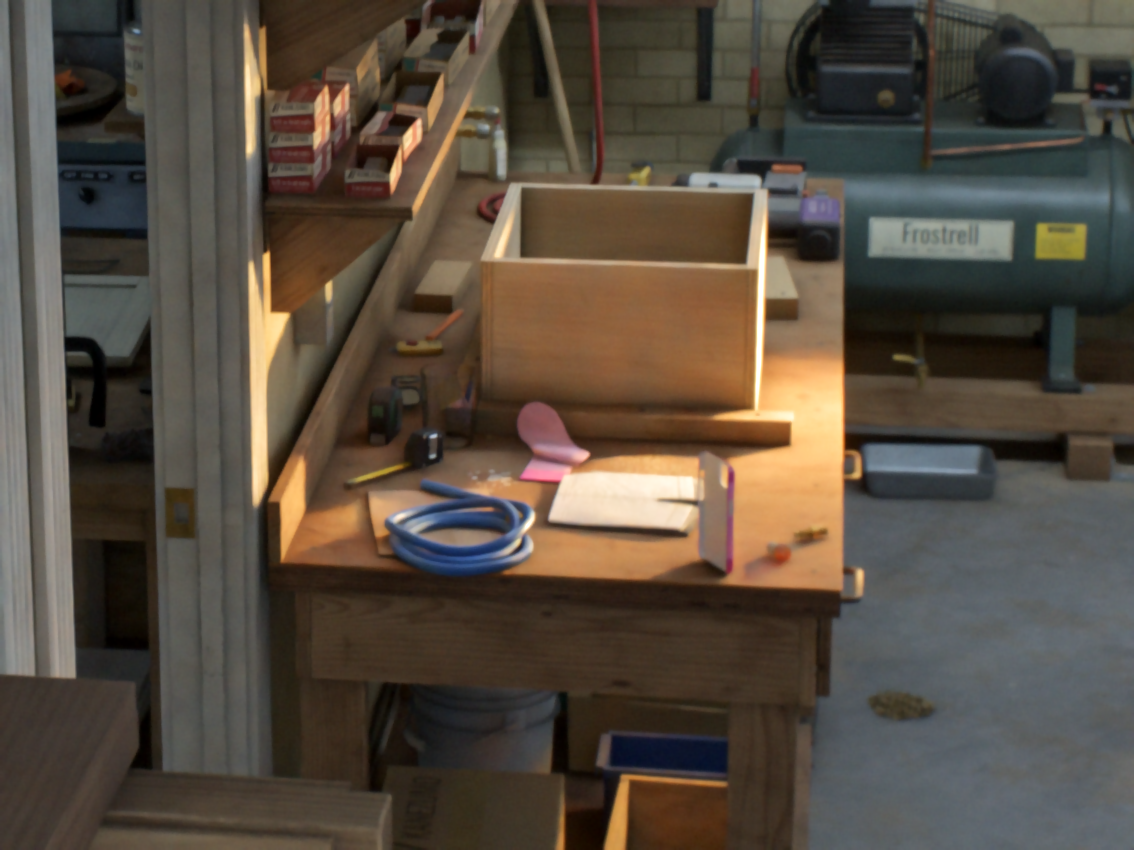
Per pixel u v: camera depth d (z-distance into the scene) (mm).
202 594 4261
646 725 5129
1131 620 6309
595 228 5116
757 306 4659
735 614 4198
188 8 4036
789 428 4654
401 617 4285
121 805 1443
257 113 4154
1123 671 6074
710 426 4674
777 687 4216
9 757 1395
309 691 4362
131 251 5839
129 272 5708
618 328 4706
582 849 4918
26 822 1334
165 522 4262
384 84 4796
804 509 4412
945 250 7042
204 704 4306
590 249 5127
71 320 5325
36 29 2972
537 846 4552
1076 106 7201
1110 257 6980
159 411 4219
